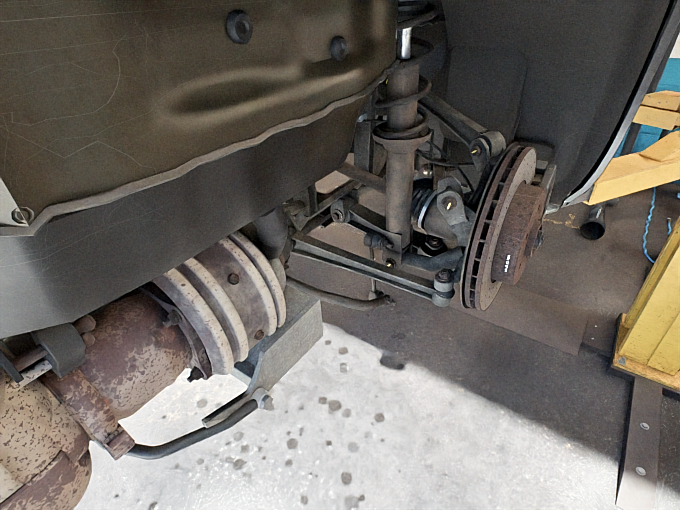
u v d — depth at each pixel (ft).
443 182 2.282
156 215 0.746
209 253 1.482
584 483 5.600
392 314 8.534
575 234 10.749
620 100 2.883
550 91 3.200
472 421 6.439
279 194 1.091
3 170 0.533
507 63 3.174
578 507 5.357
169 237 0.804
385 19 1.277
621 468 5.677
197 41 0.710
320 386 7.114
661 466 5.743
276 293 1.587
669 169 4.471
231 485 5.784
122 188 0.645
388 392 6.952
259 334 1.566
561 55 2.955
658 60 2.515
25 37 0.507
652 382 6.703
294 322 1.739
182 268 1.408
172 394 7.110
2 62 0.503
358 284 9.409
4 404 1.009
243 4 0.748
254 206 0.993
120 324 1.335
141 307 1.401
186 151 0.725
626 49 2.664
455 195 2.139
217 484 5.803
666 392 6.627
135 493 5.750
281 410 6.753
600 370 7.137
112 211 0.670
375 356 7.618
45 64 0.530
